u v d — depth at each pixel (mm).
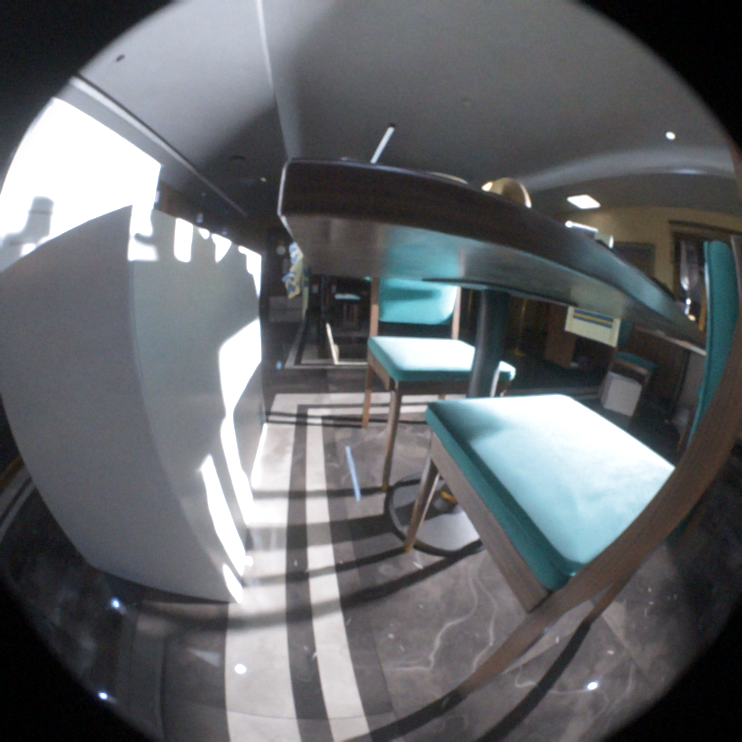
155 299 269
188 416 389
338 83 1334
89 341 203
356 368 2244
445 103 1553
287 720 170
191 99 917
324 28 594
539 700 171
